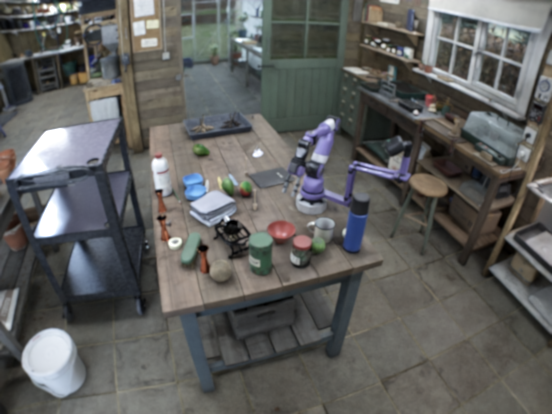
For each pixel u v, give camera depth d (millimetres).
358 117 3615
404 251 2636
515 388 1596
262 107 4182
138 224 2477
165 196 1733
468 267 2482
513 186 2462
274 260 1379
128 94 3481
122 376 1663
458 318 2072
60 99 6097
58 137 1776
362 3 3825
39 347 1484
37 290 2091
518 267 2196
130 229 2441
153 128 2496
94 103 3455
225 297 1210
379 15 3588
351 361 1838
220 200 1601
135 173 3515
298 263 1326
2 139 4442
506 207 2568
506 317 2046
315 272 1330
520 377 1651
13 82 5762
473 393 1604
